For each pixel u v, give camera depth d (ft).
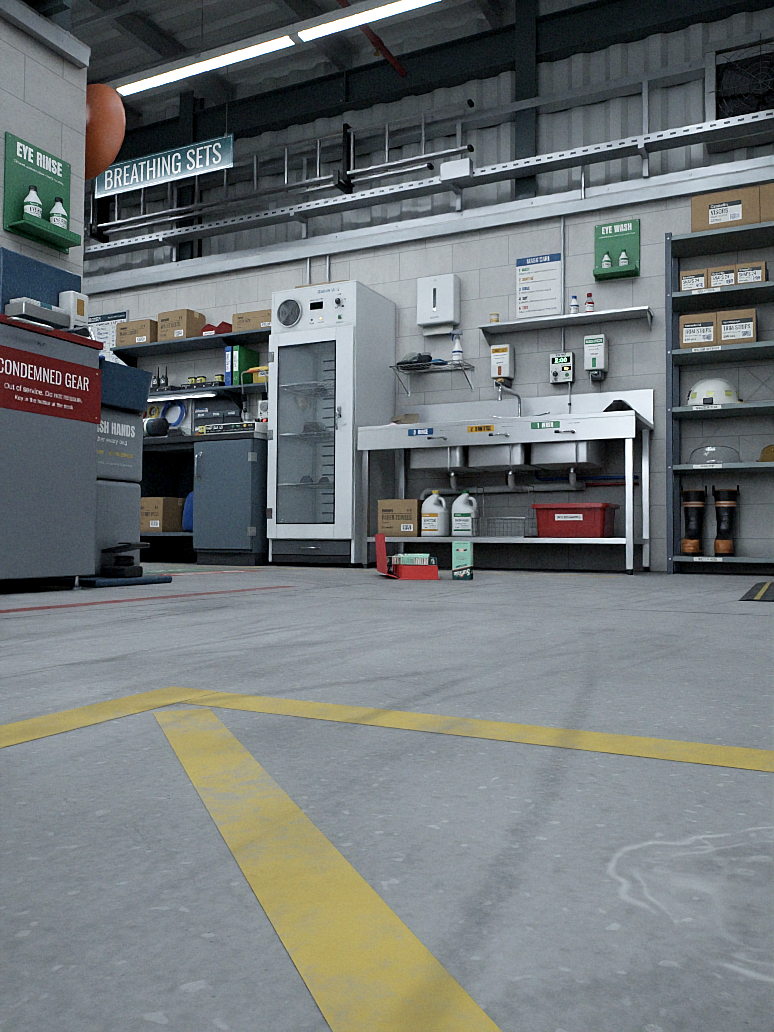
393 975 1.177
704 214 15.640
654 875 1.538
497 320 18.094
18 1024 1.055
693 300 15.923
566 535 15.875
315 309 18.252
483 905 1.407
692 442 16.595
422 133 18.864
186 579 12.350
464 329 18.821
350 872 1.539
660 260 16.984
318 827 1.782
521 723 2.805
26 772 2.184
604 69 18.195
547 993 1.135
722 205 15.505
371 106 20.655
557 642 5.031
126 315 23.228
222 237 22.592
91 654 4.389
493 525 18.364
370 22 19.826
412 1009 1.092
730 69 16.845
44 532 9.262
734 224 15.403
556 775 2.188
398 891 1.461
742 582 12.516
